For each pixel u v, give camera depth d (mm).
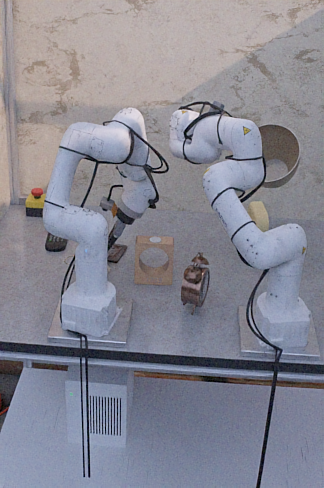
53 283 1952
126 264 2058
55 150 2317
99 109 2243
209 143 1748
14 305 1848
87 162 2329
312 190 2316
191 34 2113
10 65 2165
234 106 2207
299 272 1659
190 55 2143
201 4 2070
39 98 2239
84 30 2130
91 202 2394
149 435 2385
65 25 2126
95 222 1638
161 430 2409
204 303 1891
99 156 1672
